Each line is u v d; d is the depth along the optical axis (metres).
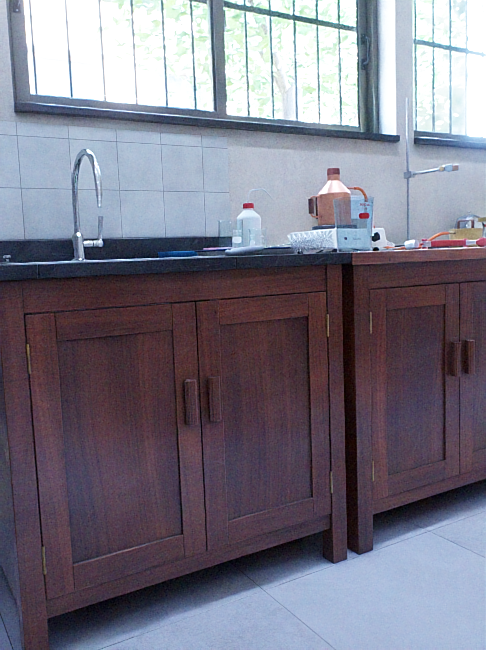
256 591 1.598
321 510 1.687
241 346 1.527
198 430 1.476
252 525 1.576
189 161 2.081
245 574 1.686
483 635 1.381
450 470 1.940
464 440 1.963
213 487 1.509
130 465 1.403
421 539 1.850
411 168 2.603
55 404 1.299
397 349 1.795
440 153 2.682
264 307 1.545
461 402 1.942
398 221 2.588
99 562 1.376
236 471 1.547
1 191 1.790
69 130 1.874
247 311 1.521
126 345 1.376
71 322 1.304
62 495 1.322
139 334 1.390
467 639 1.369
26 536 1.287
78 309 1.312
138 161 1.991
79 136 1.890
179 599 1.574
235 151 2.174
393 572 1.666
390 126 2.568
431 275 1.837
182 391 1.447
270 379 1.578
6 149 1.788
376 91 2.604
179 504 1.473
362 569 1.688
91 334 1.327
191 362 1.453
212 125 2.095
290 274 1.580
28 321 1.259
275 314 1.563
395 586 1.596
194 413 1.438
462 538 1.846
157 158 2.023
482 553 1.751
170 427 1.446
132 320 1.372
